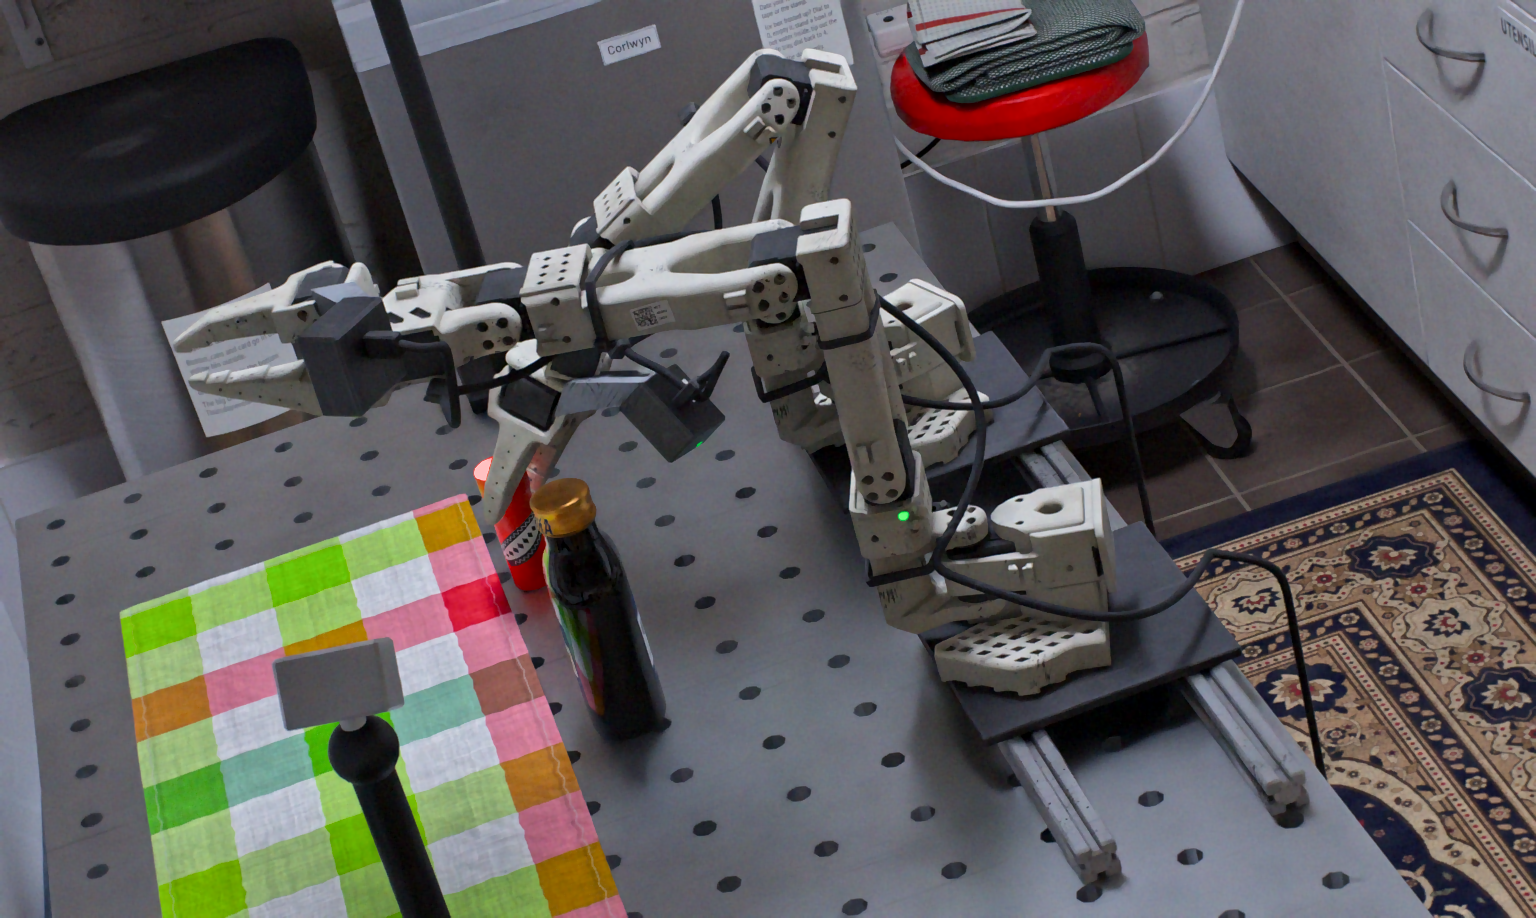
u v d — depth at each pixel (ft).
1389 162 10.273
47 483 11.814
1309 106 10.954
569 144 9.771
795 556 5.725
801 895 4.871
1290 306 12.134
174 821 5.464
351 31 9.481
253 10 11.186
